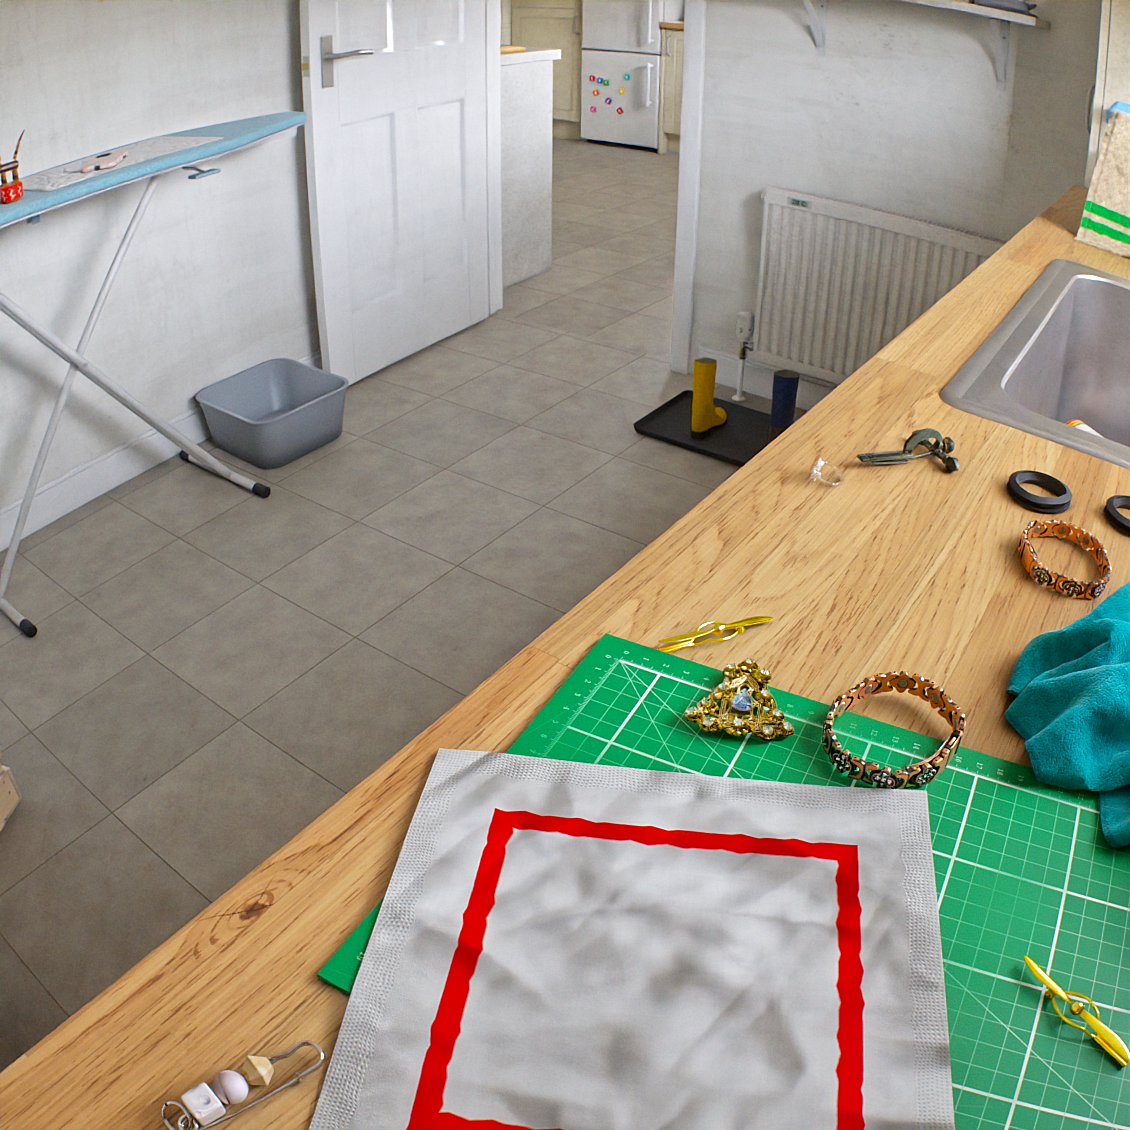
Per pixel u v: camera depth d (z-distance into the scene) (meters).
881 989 0.308
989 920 0.331
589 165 5.661
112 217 2.125
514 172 3.450
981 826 0.370
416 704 1.768
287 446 2.470
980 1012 0.297
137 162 1.757
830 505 0.583
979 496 0.597
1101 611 0.465
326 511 2.312
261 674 1.823
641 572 0.523
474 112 2.910
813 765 0.403
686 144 2.608
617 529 2.257
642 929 0.334
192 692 1.773
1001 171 2.138
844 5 2.151
